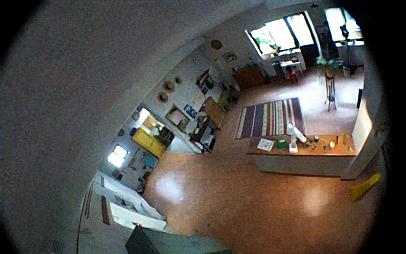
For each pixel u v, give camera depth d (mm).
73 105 362
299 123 2414
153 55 1110
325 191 1192
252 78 4430
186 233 2938
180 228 3179
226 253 1786
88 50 200
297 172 1825
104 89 648
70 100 308
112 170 5525
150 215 3611
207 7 548
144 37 469
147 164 6337
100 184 3362
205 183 3692
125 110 1625
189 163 4813
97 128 1316
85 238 844
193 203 3508
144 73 1823
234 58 4373
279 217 1711
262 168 2466
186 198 3819
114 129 1484
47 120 209
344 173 838
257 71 4002
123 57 497
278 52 3187
